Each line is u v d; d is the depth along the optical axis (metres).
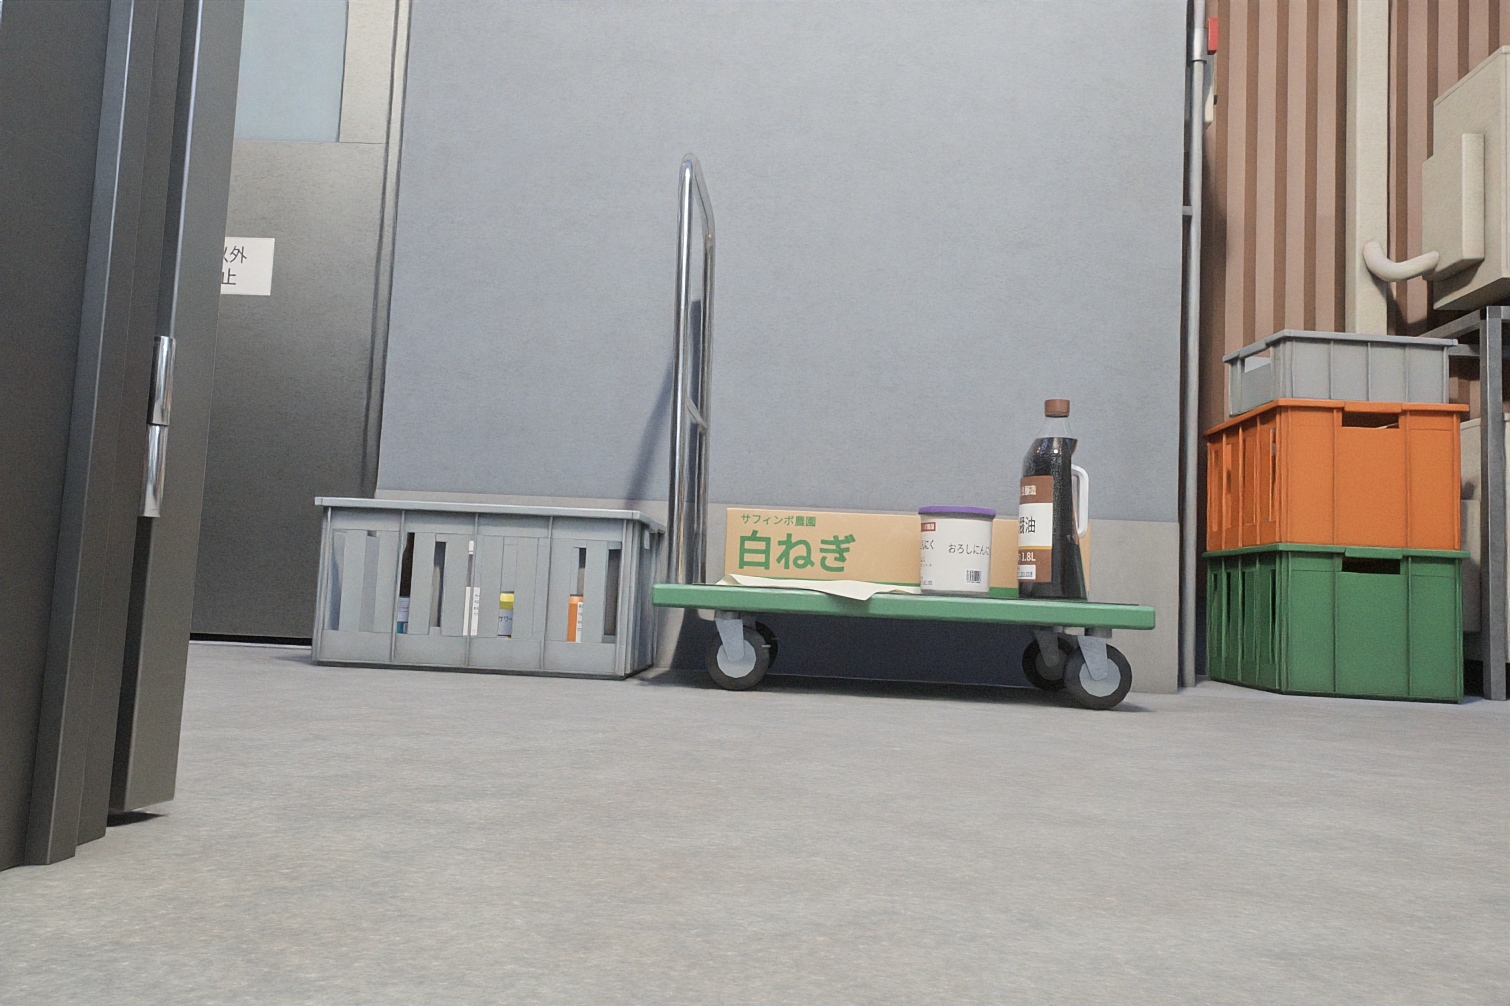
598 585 1.803
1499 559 2.443
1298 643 2.234
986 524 1.711
